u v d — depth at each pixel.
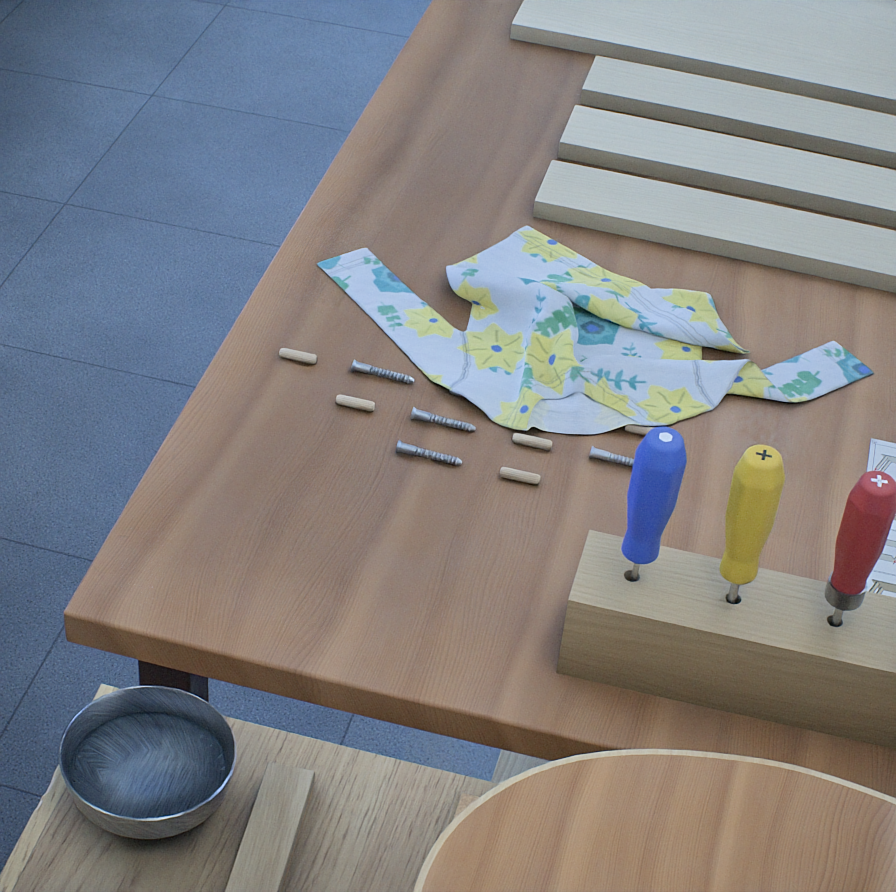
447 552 1.337
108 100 3.445
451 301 1.572
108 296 2.970
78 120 3.383
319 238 1.630
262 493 1.370
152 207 3.176
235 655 1.245
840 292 1.628
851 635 1.202
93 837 1.117
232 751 1.124
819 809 1.041
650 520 1.173
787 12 2.010
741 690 1.222
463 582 1.314
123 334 2.896
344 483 1.385
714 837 1.021
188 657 1.256
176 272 3.034
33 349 2.851
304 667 1.240
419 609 1.291
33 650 2.372
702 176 1.738
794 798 1.046
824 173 1.749
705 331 1.537
